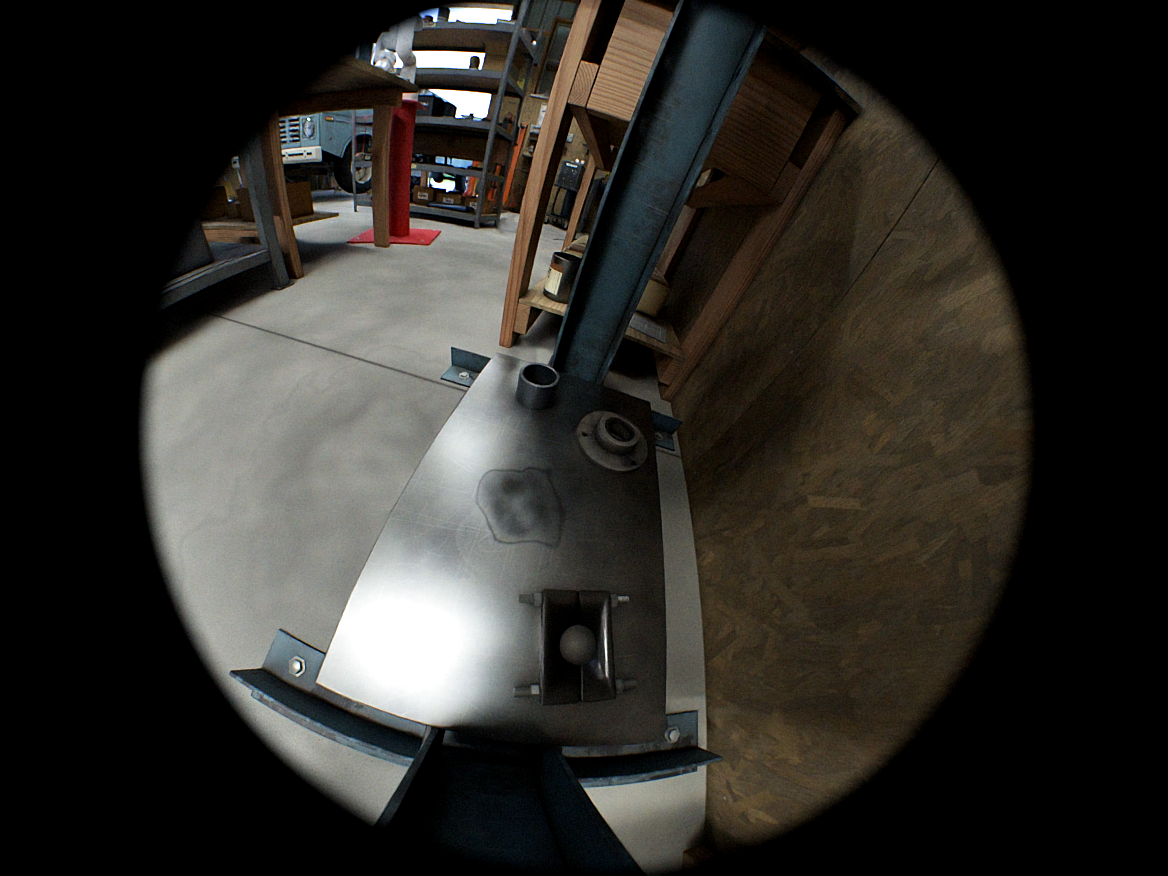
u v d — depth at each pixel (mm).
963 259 103
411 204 1677
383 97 520
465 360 575
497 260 1291
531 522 288
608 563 283
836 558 210
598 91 272
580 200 930
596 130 438
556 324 917
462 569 227
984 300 90
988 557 72
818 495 261
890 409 191
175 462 180
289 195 504
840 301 273
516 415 390
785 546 284
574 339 508
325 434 363
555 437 386
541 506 305
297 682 141
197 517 171
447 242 1341
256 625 154
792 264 377
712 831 126
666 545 460
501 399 402
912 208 146
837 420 259
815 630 196
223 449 246
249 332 411
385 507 337
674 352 688
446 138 1564
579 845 53
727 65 151
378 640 155
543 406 410
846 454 237
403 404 472
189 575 128
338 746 120
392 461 389
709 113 205
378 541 211
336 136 1331
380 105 529
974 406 105
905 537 146
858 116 180
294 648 163
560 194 3423
